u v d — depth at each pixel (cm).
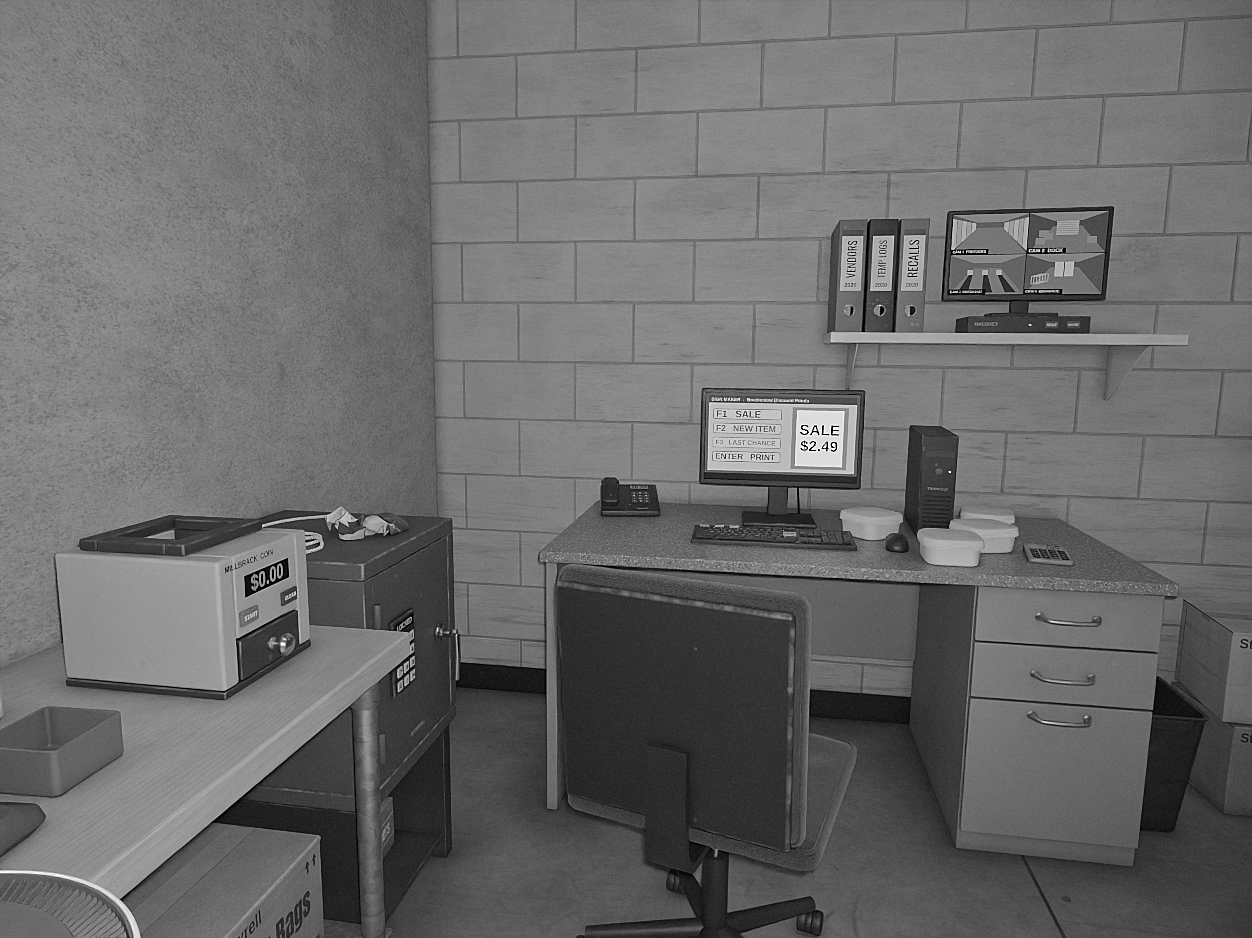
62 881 44.0
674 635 125.2
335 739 154.2
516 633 295.1
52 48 130.3
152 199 152.7
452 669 194.1
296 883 131.5
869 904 184.4
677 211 264.9
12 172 124.2
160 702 112.0
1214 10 231.8
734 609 120.1
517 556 290.9
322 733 154.5
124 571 112.5
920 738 253.3
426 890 187.6
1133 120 239.1
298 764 156.4
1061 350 251.1
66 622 115.3
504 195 273.7
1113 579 187.3
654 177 264.6
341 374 223.4
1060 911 182.7
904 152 250.9
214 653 111.9
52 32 130.2
